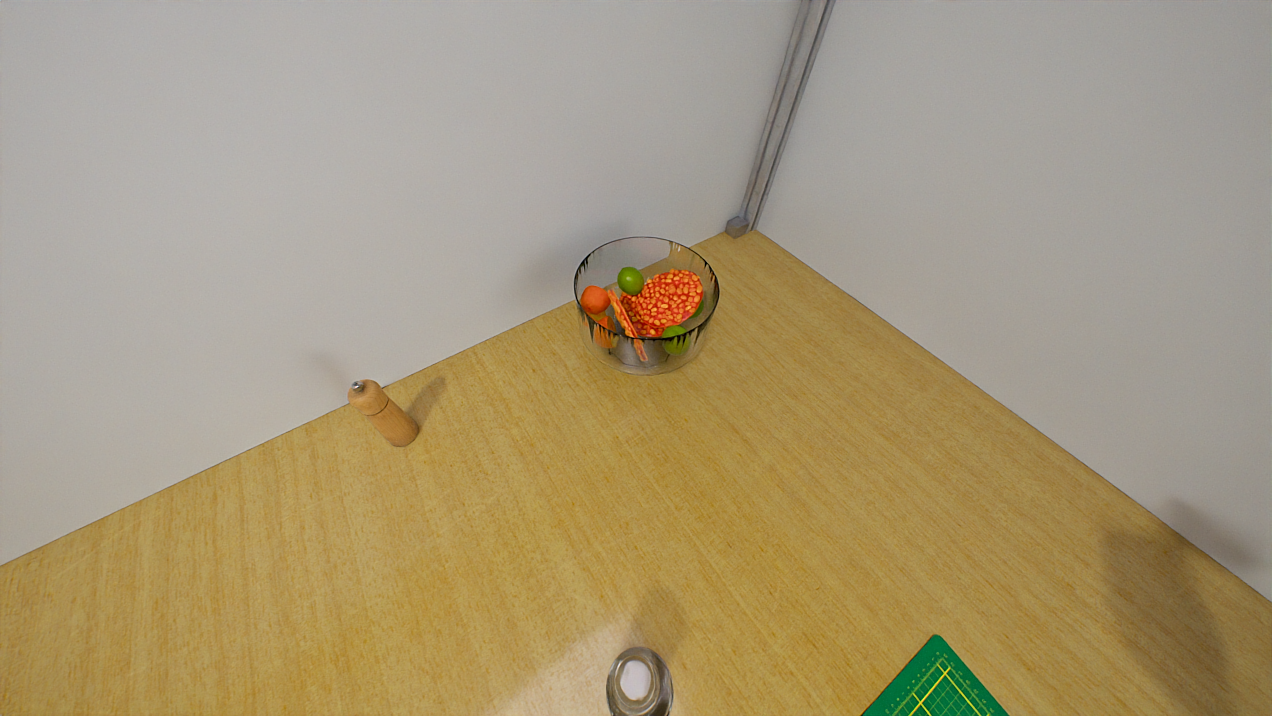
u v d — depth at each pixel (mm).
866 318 821
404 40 395
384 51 391
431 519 553
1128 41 421
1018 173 548
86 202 336
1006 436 655
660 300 702
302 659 449
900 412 680
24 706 407
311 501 563
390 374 677
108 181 336
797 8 659
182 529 532
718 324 800
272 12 330
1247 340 436
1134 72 427
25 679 421
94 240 355
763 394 698
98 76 296
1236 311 435
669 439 639
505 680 444
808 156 806
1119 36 425
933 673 454
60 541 514
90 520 527
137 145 333
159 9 293
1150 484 563
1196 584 515
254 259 445
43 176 311
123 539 520
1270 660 459
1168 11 391
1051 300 576
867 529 558
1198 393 486
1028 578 520
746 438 644
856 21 633
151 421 492
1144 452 555
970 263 645
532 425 649
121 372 437
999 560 534
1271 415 442
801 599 502
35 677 423
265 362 532
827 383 715
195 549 517
